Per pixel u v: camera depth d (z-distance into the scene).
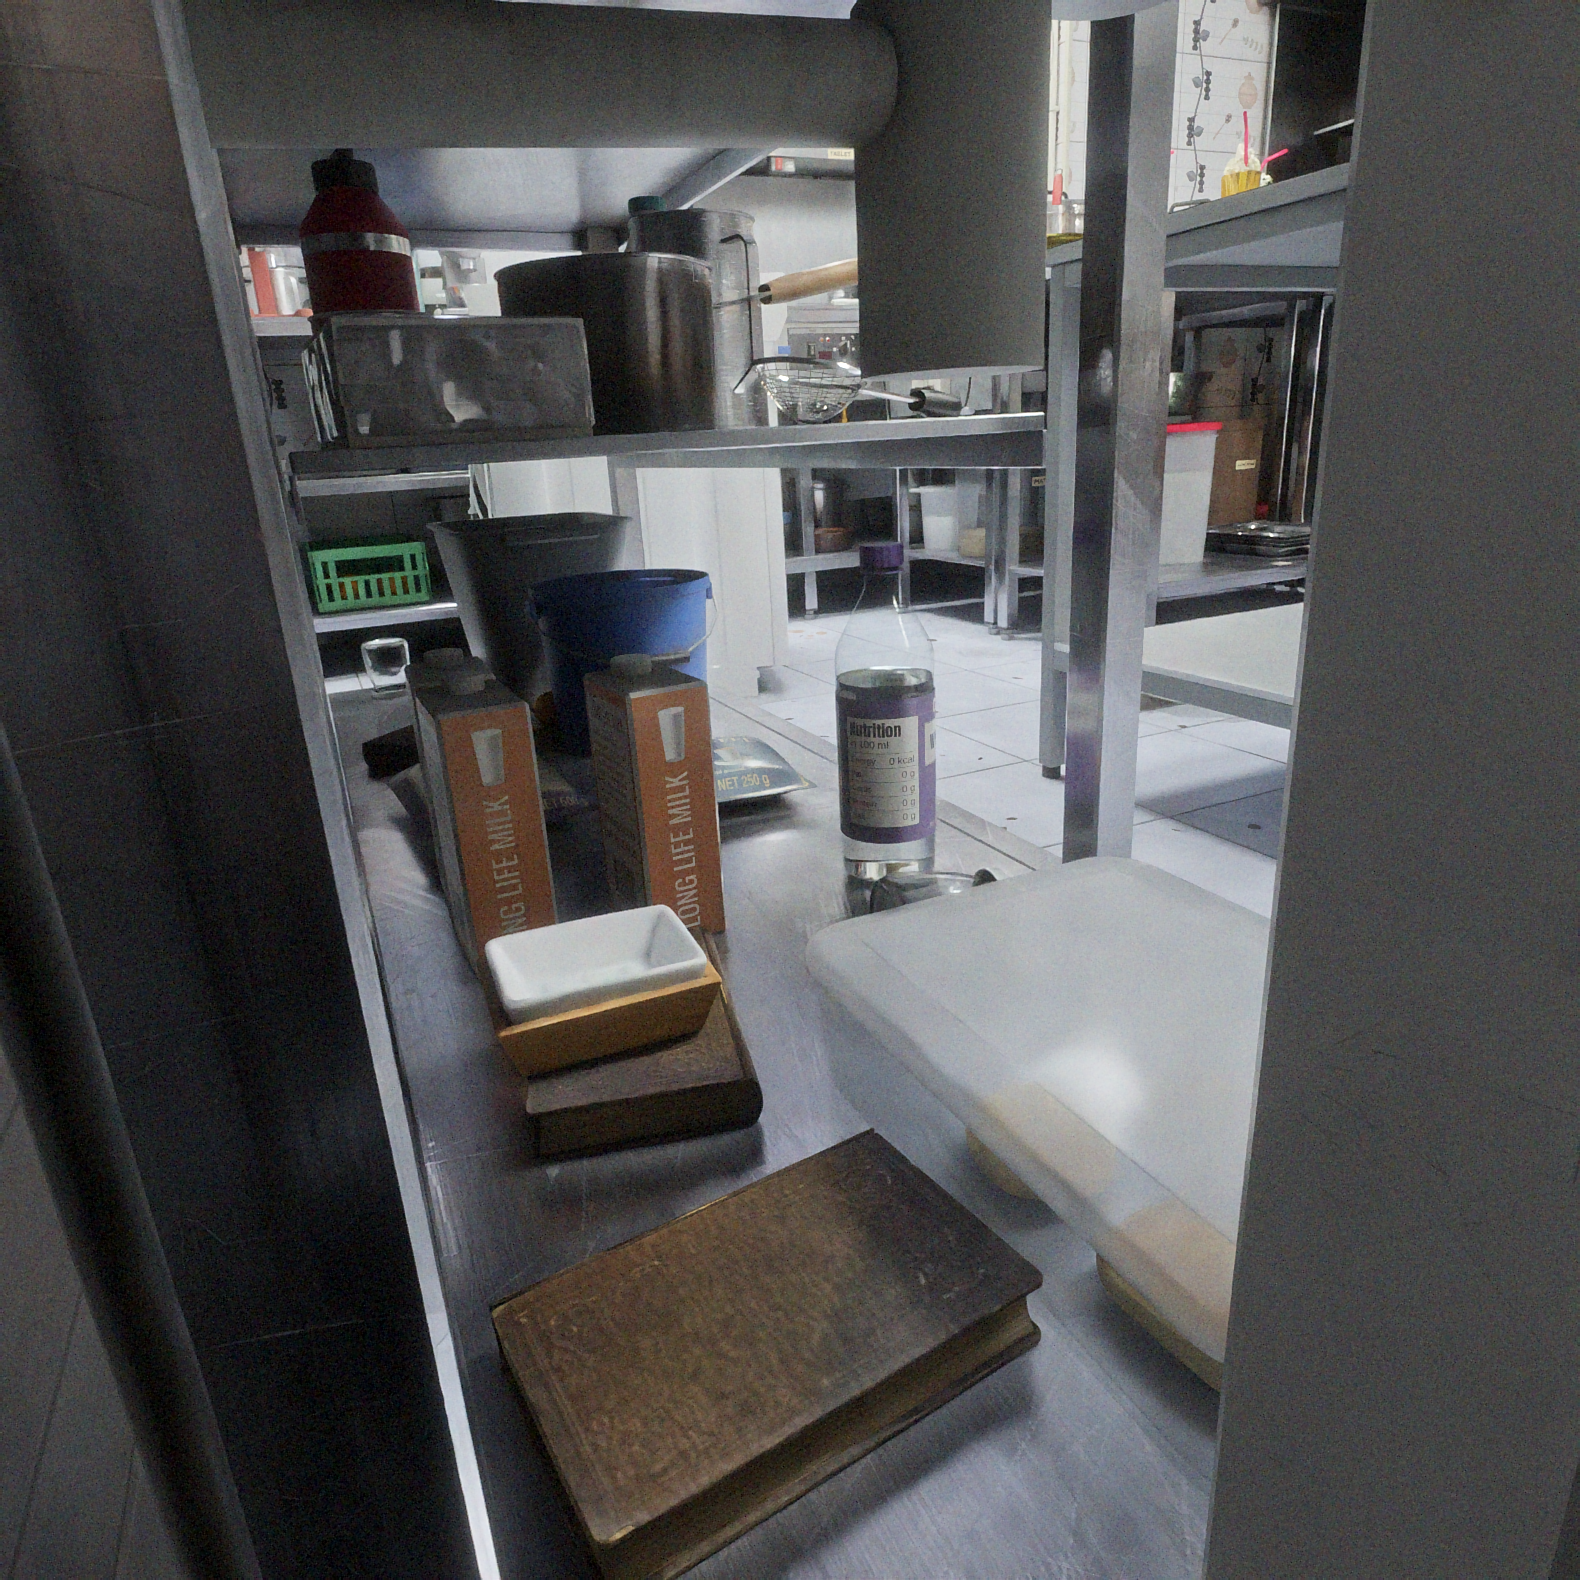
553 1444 0.354
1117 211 0.657
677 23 0.286
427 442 0.605
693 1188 0.518
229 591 0.136
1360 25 3.548
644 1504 0.332
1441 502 0.088
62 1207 0.096
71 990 0.093
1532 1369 0.095
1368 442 0.093
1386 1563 0.115
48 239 0.119
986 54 0.307
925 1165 0.525
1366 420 0.093
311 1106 0.159
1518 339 0.081
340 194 1.011
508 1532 0.358
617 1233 0.492
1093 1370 0.406
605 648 1.196
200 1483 0.107
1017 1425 0.386
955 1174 0.518
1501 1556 0.102
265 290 2.637
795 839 0.963
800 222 3.652
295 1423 0.173
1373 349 0.091
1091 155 0.669
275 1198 0.161
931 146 0.316
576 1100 0.541
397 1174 0.169
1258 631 1.623
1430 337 0.087
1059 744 1.693
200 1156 0.154
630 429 0.815
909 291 0.332
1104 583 0.730
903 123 0.318
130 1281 0.100
